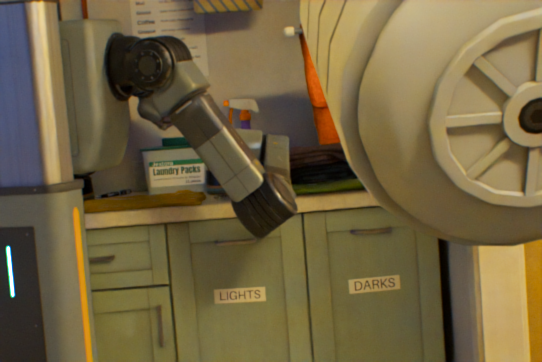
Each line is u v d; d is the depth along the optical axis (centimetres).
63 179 262.3
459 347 340.9
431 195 45.7
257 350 347.2
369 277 346.1
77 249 263.4
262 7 367.7
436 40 42.6
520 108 43.7
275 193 269.1
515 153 44.8
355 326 347.4
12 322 264.3
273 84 397.8
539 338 351.4
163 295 343.8
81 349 263.9
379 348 348.3
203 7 364.7
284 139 311.8
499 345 306.1
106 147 273.8
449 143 44.3
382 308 347.1
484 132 44.2
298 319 345.8
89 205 352.4
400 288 346.7
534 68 43.2
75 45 266.7
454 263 338.1
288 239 343.3
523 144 44.4
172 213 338.9
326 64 46.8
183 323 344.8
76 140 269.4
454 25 42.4
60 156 261.5
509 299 305.0
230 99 381.4
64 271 260.5
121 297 343.4
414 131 44.2
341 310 346.8
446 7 42.2
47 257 259.9
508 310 305.3
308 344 346.7
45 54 257.9
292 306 345.4
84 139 268.9
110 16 393.7
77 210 263.9
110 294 343.2
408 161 44.9
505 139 44.3
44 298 261.4
